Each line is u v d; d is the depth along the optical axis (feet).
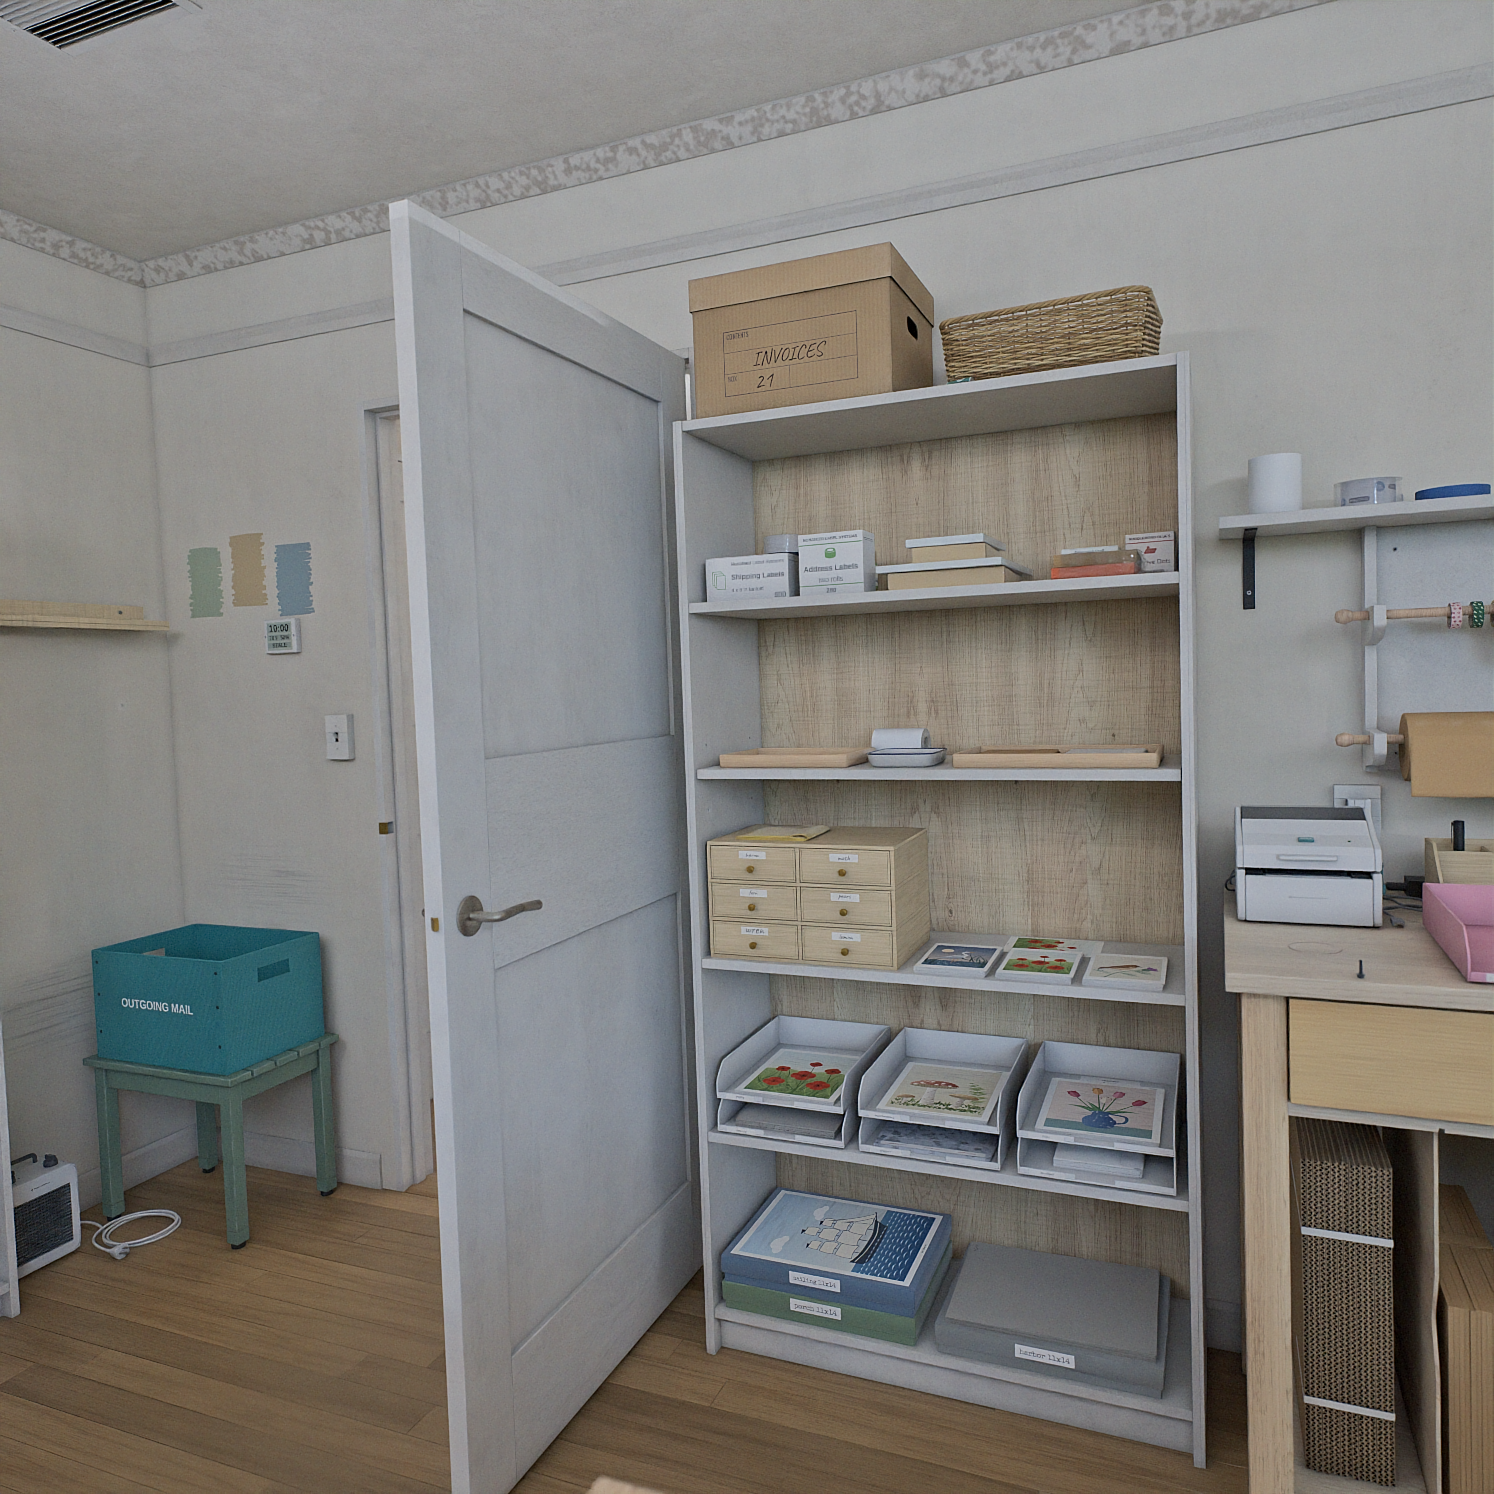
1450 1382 4.864
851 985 7.765
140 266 9.878
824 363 6.469
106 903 9.659
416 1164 9.637
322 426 9.375
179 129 7.613
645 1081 7.409
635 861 7.247
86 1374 7.132
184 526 10.068
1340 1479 5.179
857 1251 7.050
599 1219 6.845
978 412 6.578
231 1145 8.589
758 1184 7.776
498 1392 5.825
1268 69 6.470
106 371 9.721
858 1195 7.841
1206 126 6.560
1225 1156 6.921
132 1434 6.535
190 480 10.004
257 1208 9.334
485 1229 5.735
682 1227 7.820
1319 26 6.358
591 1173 6.764
